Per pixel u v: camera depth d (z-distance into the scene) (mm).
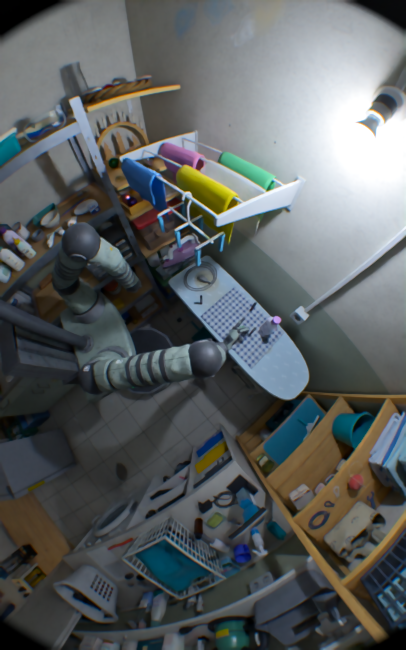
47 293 936
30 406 1187
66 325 780
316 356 931
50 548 932
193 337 1852
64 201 707
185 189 449
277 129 331
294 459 774
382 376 573
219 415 1624
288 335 1052
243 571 494
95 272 922
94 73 272
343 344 696
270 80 214
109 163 631
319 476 734
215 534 614
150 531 607
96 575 428
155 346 1555
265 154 424
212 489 701
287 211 528
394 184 220
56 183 628
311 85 173
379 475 431
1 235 474
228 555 563
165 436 1555
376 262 383
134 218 801
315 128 262
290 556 459
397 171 194
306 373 896
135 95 320
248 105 316
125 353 732
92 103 315
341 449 776
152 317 1808
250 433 1501
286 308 904
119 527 759
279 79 200
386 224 297
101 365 482
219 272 1077
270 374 895
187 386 1705
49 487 1274
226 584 442
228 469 734
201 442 1544
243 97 300
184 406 1646
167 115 523
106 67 271
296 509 677
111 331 774
